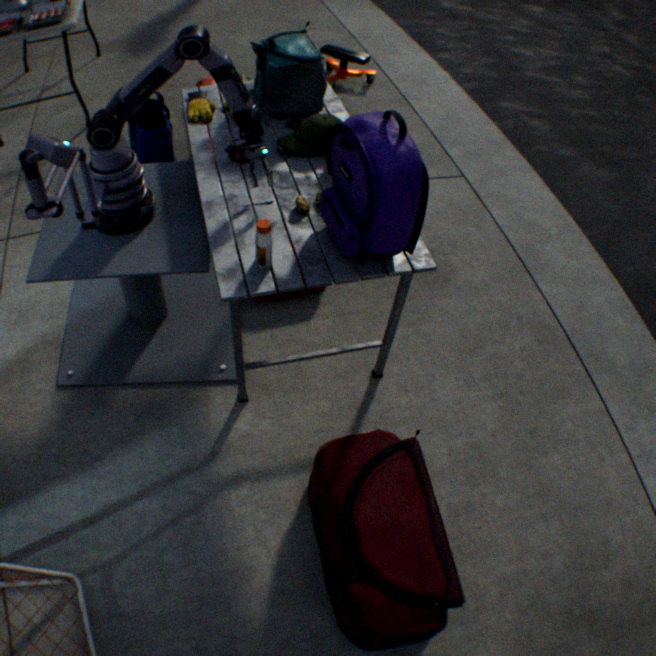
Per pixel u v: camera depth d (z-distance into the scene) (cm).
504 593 157.1
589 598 155.1
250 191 160.2
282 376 200.7
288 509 171.7
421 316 221.1
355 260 146.4
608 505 176.2
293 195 160.2
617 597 154.8
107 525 162.6
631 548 165.8
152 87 129.5
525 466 184.9
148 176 180.2
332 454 156.5
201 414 189.4
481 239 250.3
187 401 191.9
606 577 159.5
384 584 131.9
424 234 249.1
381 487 148.4
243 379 181.2
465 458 185.9
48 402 186.6
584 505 176.2
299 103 180.9
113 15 400.3
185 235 164.2
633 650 142.7
